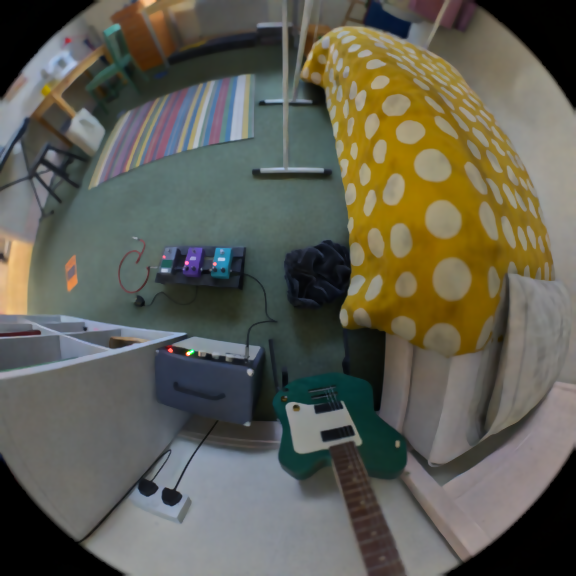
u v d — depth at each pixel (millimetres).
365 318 480
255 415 699
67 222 823
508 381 186
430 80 324
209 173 838
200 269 688
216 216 807
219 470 391
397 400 426
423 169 289
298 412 436
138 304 732
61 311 741
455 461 263
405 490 245
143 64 1004
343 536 153
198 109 911
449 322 272
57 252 794
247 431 611
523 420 214
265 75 973
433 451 254
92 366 255
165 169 848
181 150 859
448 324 275
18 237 599
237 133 869
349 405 429
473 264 237
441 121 263
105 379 283
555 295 155
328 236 796
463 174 246
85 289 762
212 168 842
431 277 298
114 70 579
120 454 233
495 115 408
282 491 324
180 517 171
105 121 970
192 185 830
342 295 765
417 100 279
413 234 328
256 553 116
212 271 675
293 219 805
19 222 586
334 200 818
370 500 150
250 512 242
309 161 846
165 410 489
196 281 700
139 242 794
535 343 153
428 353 364
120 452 237
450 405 263
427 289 307
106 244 795
